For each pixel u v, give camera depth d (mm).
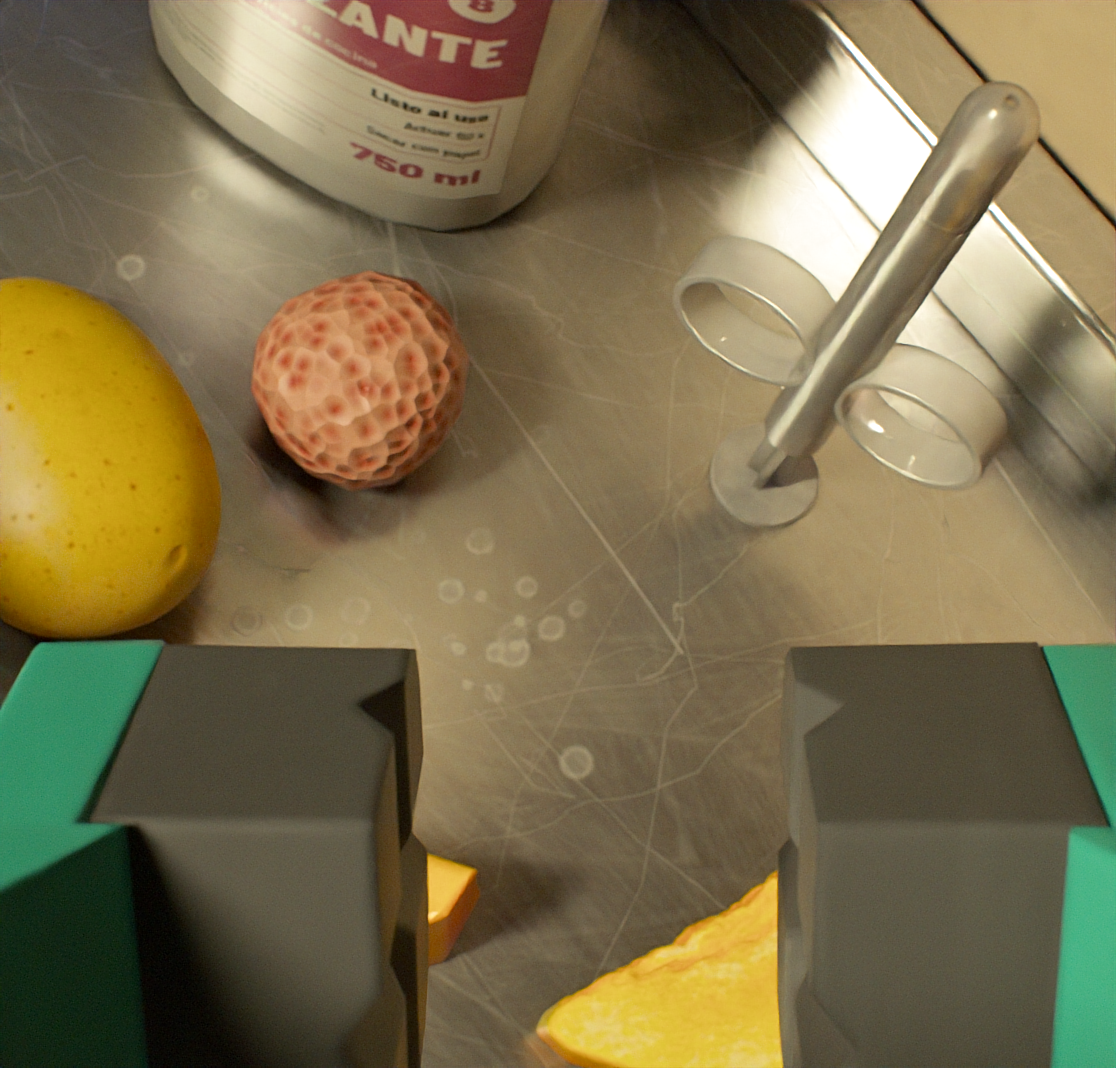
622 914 461
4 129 497
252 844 79
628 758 472
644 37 528
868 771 82
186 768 82
